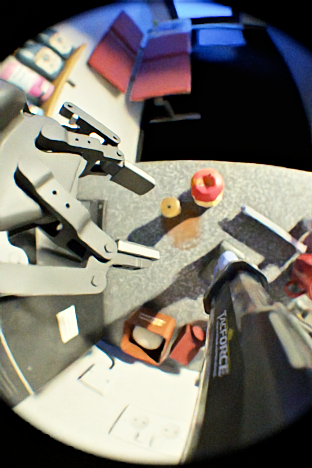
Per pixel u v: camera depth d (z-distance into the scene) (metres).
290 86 0.824
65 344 0.251
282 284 0.263
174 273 0.335
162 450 0.103
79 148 0.080
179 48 0.720
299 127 0.869
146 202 0.350
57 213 0.061
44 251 0.426
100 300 0.378
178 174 0.325
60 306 0.252
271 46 0.774
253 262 0.283
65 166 0.074
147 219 0.350
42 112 0.360
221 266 0.195
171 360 0.345
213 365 0.054
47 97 0.350
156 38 0.770
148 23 0.842
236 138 1.067
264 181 0.270
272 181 0.264
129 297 0.374
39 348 0.188
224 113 1.077
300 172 0.241
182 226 0.326
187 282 0.327
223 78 1.039
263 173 0.269
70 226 0.065
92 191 0.399
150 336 0.301
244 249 0.289
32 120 0.060
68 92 0.512
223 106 1.073
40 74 0.295
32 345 0.175
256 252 0.281
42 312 0.210
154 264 0.349
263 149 1.004
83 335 0.308
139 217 0.356
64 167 0.073
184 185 0.322
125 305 0.379
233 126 1.065
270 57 0.822
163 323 0.306
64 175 0.073
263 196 0.273
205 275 0.289
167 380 0.297
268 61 0.844
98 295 0.370
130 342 0.332
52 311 0.232
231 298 0.094
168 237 0.337
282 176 0.256
